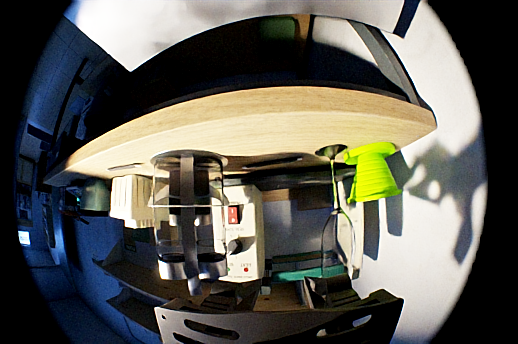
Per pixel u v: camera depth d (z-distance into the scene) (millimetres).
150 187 356
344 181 406
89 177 289
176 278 183
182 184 211
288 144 206
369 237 382
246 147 210
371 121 132
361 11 98
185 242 200
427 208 152
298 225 762
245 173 381
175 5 108
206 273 201
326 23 423
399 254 224
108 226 902
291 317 51
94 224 932
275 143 201
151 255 823
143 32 130
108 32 93
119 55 147
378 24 104
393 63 148
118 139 154
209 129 152
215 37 608
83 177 280
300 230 756
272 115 134
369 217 393
